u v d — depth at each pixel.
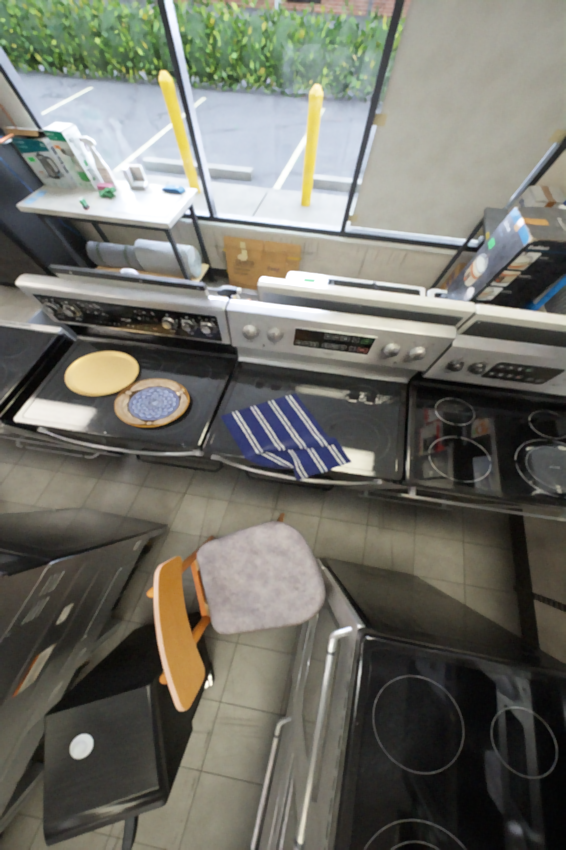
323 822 0.593
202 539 1.554
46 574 0.738
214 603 0.979
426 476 0.845
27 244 1.966
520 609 1.423
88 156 1.680
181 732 0.909
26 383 1.000
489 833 0.524
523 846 0.518
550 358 0.754
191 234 2.216
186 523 1.592
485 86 1.248
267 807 1.060
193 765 1.154
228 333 0.878
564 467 0.868
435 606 0.984
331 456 0.864
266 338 0.856
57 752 0.775
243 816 1.093
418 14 1.098
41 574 0.721
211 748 1.178
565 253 0.838
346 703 0.650
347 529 1.596
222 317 0.811
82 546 0.904
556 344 0.844
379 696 0.610
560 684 0.625
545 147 1.410
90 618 1.027
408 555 1.540
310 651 1.066
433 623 0.816
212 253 2.365
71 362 1.015
